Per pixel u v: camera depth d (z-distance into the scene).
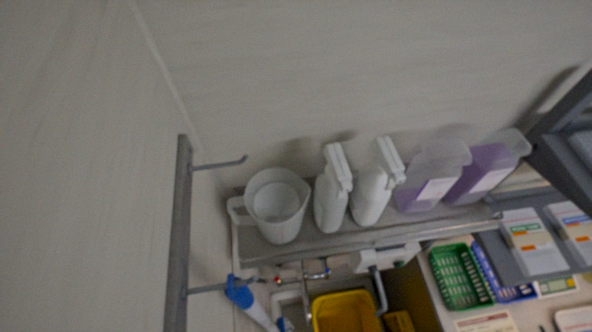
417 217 0.702
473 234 0.904
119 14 0.305
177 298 0.324
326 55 0.436
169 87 0.433
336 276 1.684
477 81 0.533
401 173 0.479
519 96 0.588
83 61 0.232
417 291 1.283
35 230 0.166
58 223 0.184
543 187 0.882
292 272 1.453
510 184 0.959
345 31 0.408
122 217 0.258
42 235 0.170
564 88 0.589
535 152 0.652
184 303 0.343
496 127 0.667
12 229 0.152
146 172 0.318
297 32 0.398
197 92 0.455
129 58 0.315
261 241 0.676
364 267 1.075
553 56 0.511
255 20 0.376
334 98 0.512
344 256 1.359
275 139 0.580
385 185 0.566
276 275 1.204
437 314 1.144
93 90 0.241
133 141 0.298
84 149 0.219
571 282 1.154
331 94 0.503
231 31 0.383
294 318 1.895
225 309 0.597
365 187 0.583
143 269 0.283
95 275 0.212
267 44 0.406
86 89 0.231
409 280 1.354
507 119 0.648
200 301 0.443
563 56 0.514
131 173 0.285
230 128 0.534
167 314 0.314
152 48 0.382
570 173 0.556
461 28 0.434
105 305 0.219
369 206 0.601
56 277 0.176
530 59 0.508
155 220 0.325
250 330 0.868
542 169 0.640
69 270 0.188
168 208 0.367
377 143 0.516
